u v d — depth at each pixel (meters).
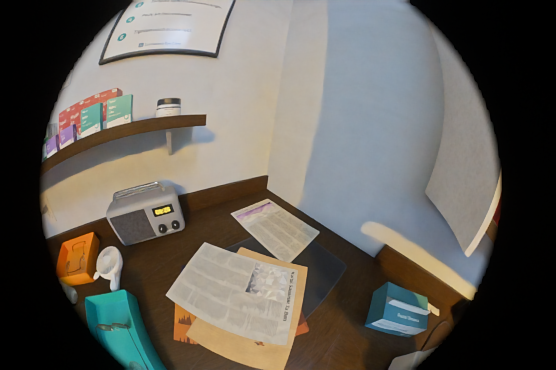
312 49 0.324
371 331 0.121
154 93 0.219
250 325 0.170
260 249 0.373
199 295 0.209
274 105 0.546
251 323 0.175
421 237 0.211
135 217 0.229
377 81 0.225
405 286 0.204
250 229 0.448
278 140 0.601
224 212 0.508
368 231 0.371
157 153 0.313
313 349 0.120
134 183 0.282
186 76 0.259
